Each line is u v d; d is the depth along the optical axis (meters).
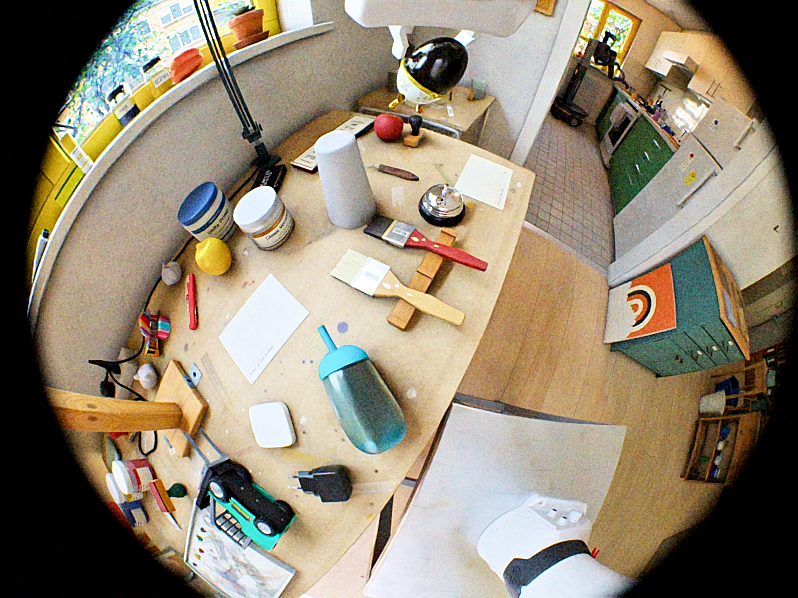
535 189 1.517
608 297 1.145
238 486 0.146
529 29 0.416
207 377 0.238
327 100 0.550
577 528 0.118
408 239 0.335
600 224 1.426
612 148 1.640
